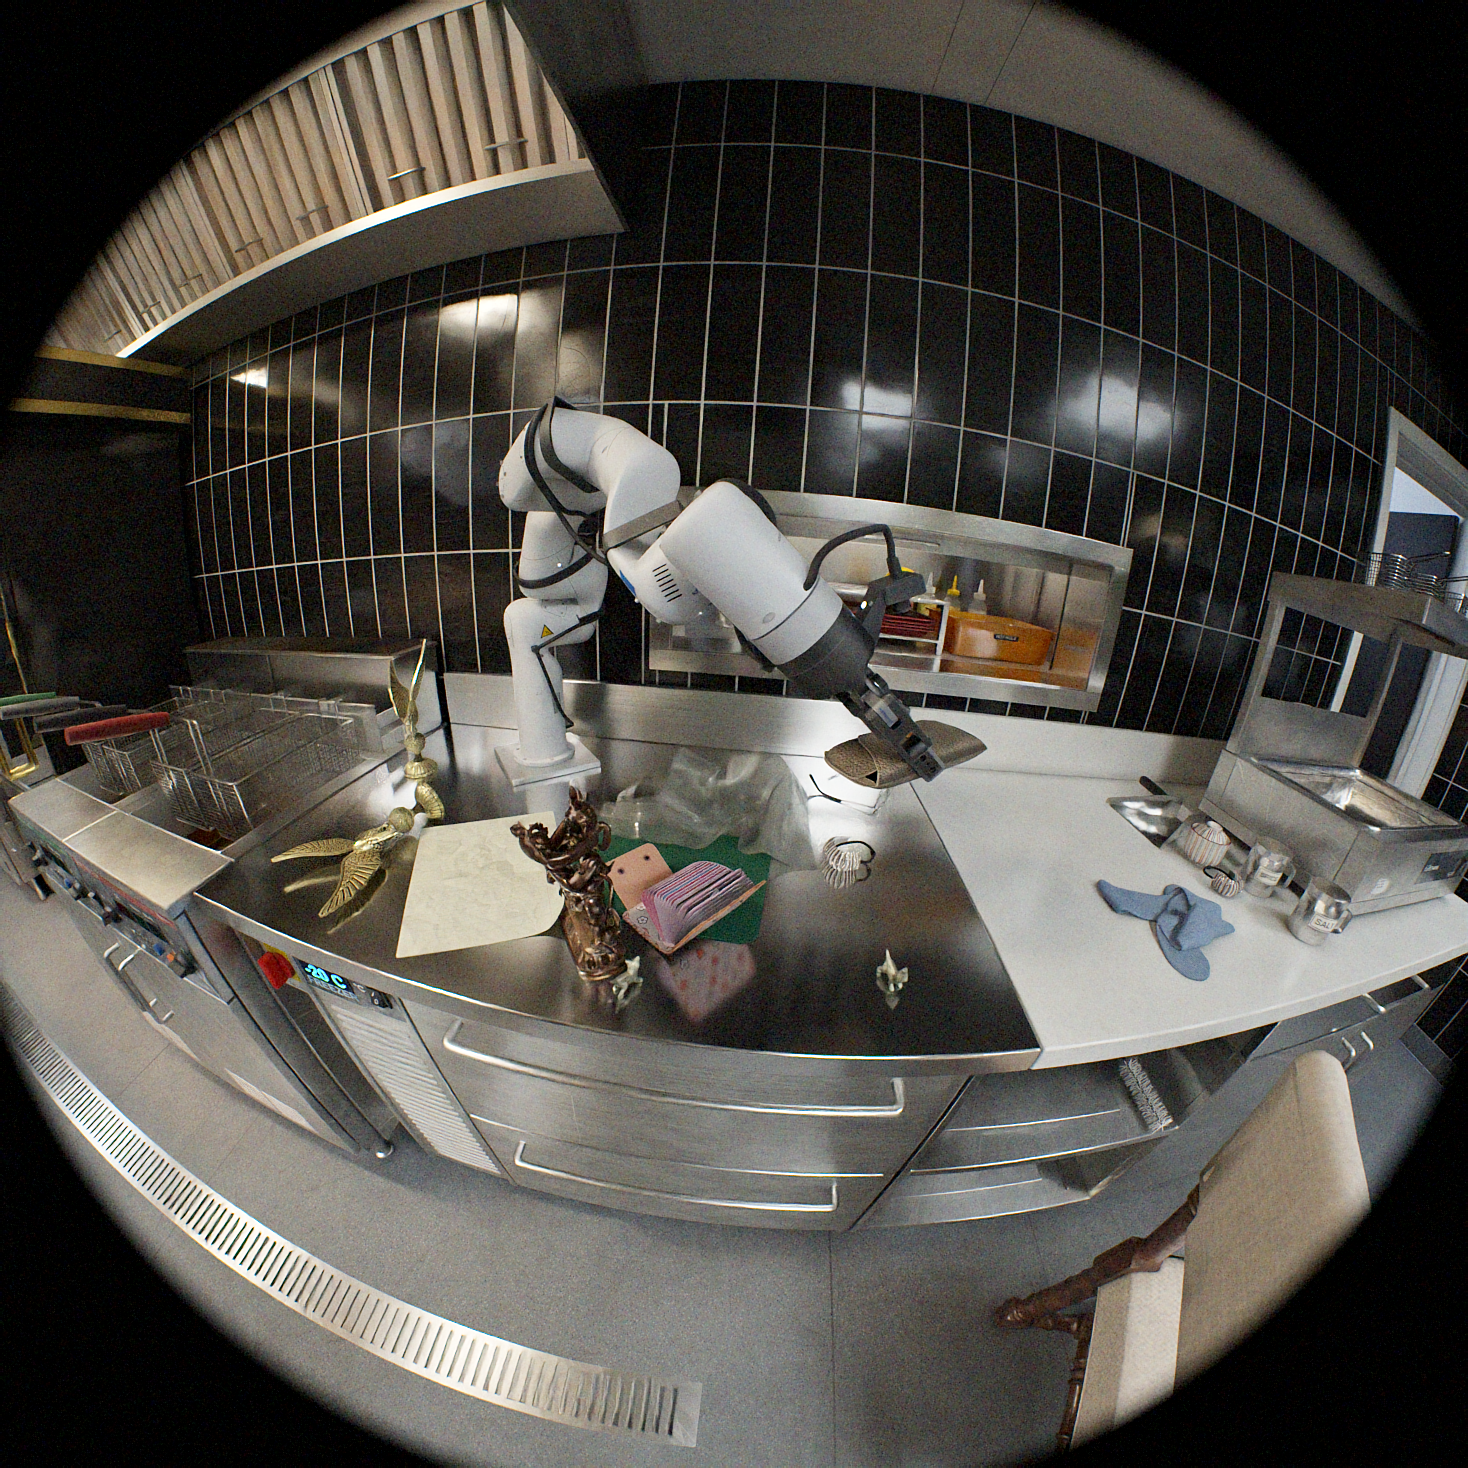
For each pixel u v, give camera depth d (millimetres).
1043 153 524
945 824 784
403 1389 331
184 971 416
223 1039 533
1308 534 729
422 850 609
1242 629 844
